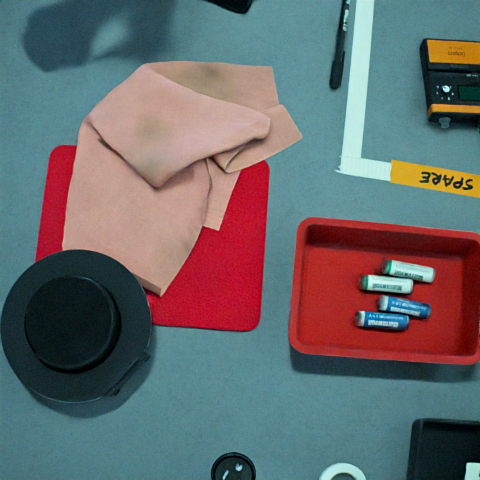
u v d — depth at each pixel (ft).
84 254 2.203
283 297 2.304
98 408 2.209
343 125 2.444
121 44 2.497
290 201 2.377
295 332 2.115
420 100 2.473
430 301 2.301
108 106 2.379
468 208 2.387
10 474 2.150
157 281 2.285
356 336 2.270
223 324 2.267
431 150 2.431
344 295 2.300
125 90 2.388
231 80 2.459
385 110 2.461
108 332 2.078
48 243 2.313
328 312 2.286
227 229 2.337
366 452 2.195
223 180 2.369
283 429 2.208
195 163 2.350
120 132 2.350
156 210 2.326
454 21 2.554
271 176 2.396
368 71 2.492
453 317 2.290
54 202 2.345
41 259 2.206
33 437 2.181
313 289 2.302
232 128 2.352
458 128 2.453
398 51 2.516
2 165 2.385
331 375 2.250
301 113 2.450
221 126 2.364
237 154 2.389
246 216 2.349
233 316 2.273
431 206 2.385
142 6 2.535
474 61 2.419
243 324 2.268
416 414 2.226
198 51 2.496
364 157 2.419
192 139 2.346
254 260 2.316
